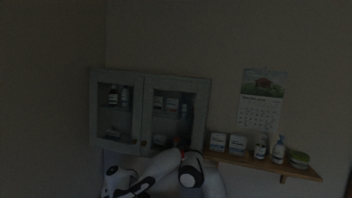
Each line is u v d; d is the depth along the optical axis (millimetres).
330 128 963
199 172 735
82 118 1096
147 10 1119
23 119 759
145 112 979
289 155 947
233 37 1018
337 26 893
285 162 961
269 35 972
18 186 773
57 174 966
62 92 932
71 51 955
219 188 755
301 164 888
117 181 904
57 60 881
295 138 1013
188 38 1081
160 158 810
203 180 728
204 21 1045
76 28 969
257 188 1107
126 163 1320
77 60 1002
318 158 998
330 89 938
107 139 1071
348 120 938
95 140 1089
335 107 944
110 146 1068
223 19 1018
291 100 991
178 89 914
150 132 989
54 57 863
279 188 1074
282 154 921
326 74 933
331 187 1003
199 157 823
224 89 1071
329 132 967
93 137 1089
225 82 1064
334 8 885
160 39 1125
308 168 918
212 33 1043
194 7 1047
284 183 1038
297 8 923
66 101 964
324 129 971
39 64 797
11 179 742
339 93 931
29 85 766
